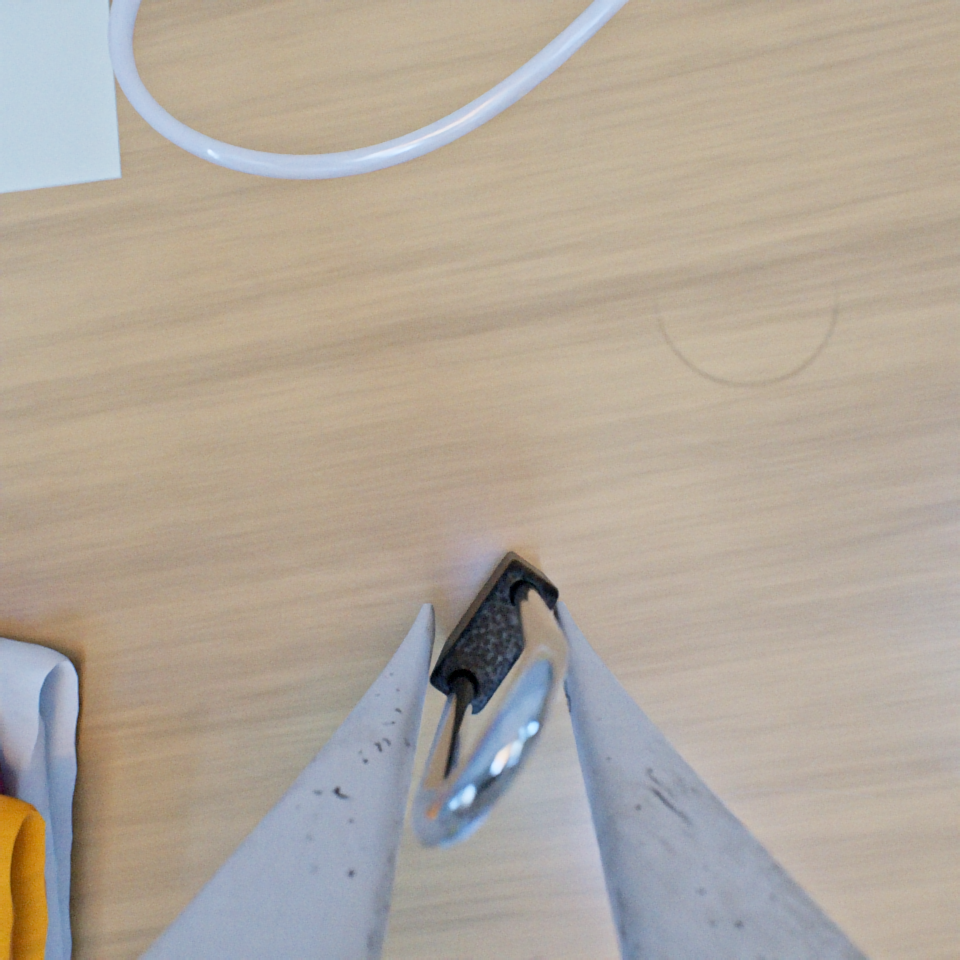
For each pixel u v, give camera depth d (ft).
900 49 0.666
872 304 0.646
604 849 0.310
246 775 0.648
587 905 0.616
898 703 0.613
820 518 0.632
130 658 0.666
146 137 0.715
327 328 0.682
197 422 0.683
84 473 0.687
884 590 0.622
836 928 0.242
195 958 0.234
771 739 0.618
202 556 0.670
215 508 0.674
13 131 0.722
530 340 0.666
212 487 0.676
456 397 0.667
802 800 0.611
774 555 0.632
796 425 0.641
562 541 0.647
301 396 0.678
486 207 0.682
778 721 0.618
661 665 0.630
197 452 0.680
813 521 0.632
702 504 0.641
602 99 0.683
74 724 0.650
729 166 0.668
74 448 0.690
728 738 0.620
